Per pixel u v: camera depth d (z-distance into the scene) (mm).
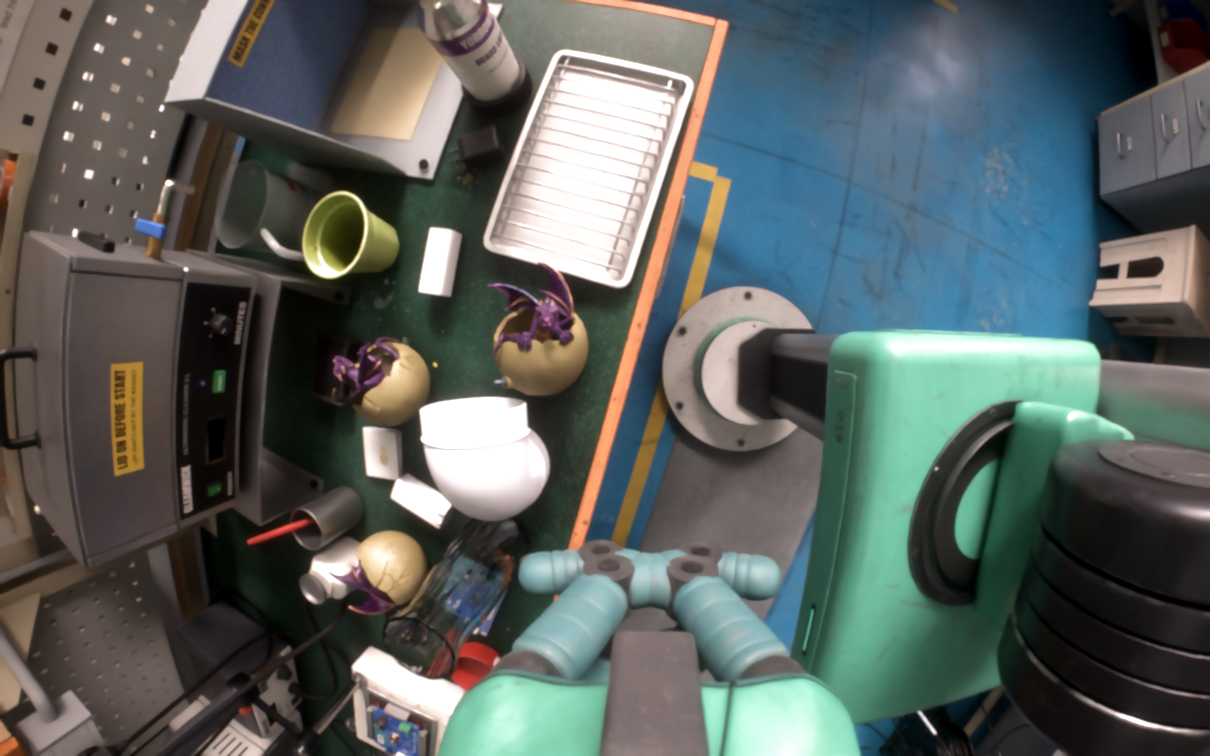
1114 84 975
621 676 52
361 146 435
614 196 424
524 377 360
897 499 191
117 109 247
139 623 364
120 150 294
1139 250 858
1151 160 736
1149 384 144
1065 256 1082
